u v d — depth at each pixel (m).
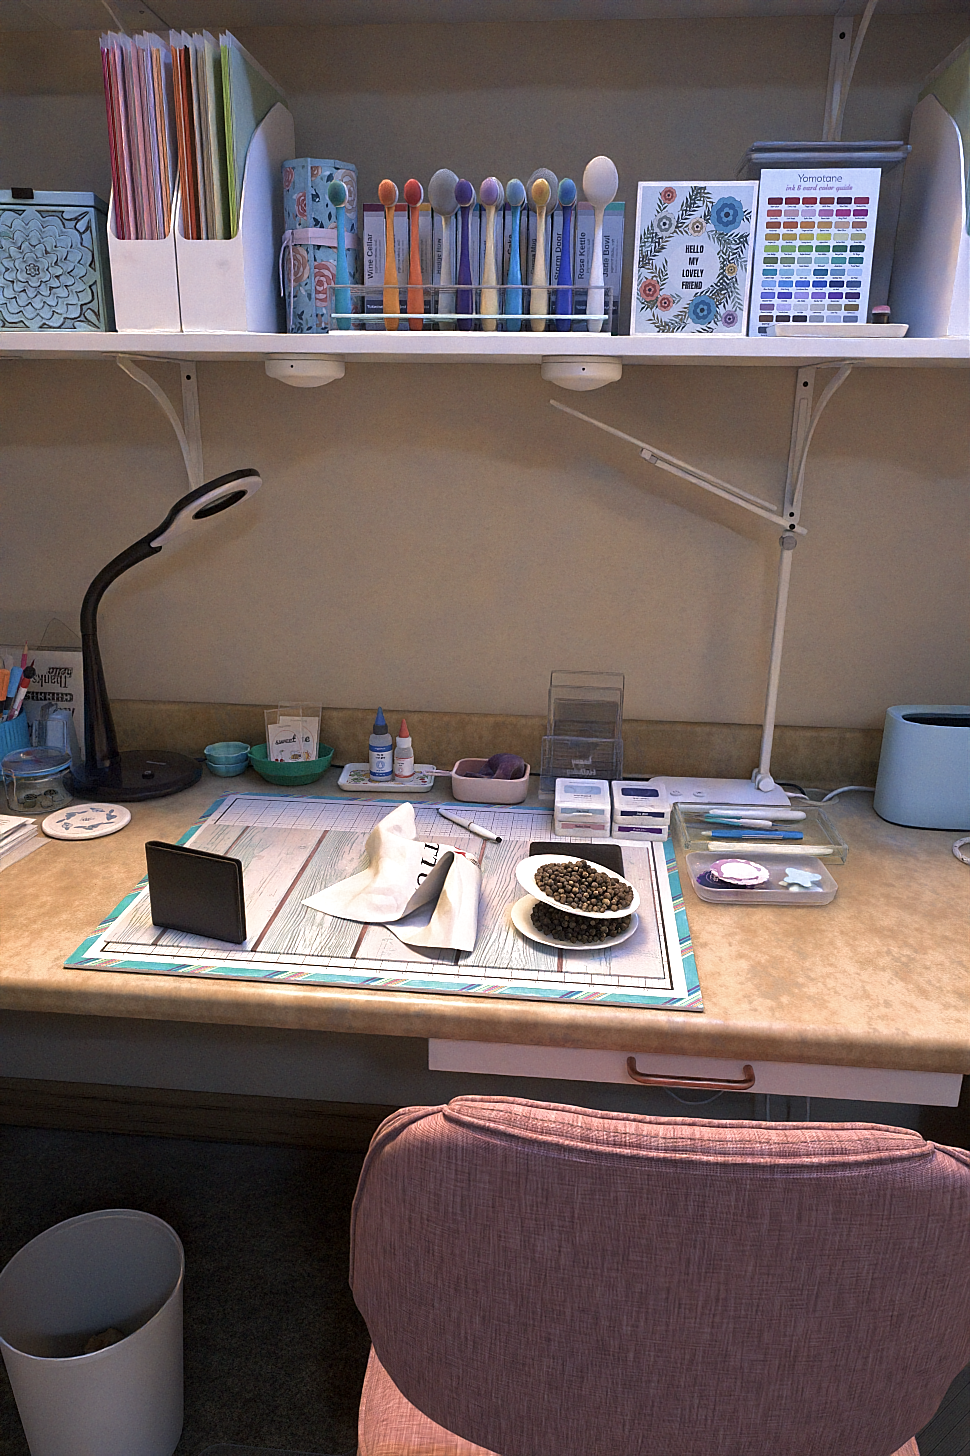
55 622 1.526
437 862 1.026
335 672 1.508
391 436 1.396
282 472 1.425
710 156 1.256
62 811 1.327
